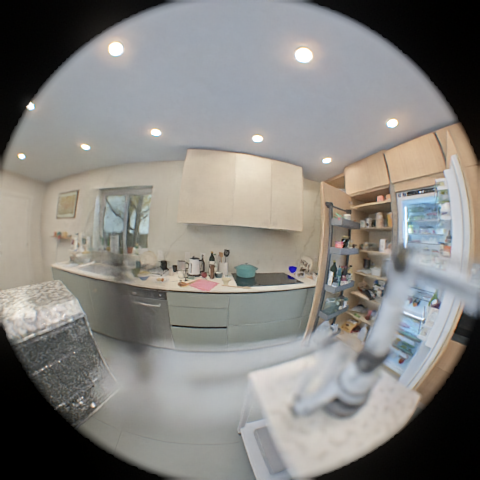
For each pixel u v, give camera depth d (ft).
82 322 1.430
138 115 2.334
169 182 5.433
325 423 0.364
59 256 4.107
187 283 4.155
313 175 6.098
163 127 3.133
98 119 1.809
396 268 0.521
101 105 1.410
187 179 4.482
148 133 3.256
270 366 3.608
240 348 4.195
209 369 0.309
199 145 4.404
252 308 4.190
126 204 0.174
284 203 5.177
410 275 0.431
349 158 3.857
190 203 4.549
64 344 0.807
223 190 4.736
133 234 0.188
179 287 3.803
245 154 4.816
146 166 5.155
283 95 2.028
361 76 0.790
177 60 1.043
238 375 3.220
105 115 1.808
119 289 0.165
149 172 5.211
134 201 0.184
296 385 0.259
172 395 0.165
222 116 2.944
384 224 3.898
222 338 4.055
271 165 5.045
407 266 0.442
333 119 2.348
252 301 4.178
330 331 0.562
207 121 3.131
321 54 0.722
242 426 1.146
